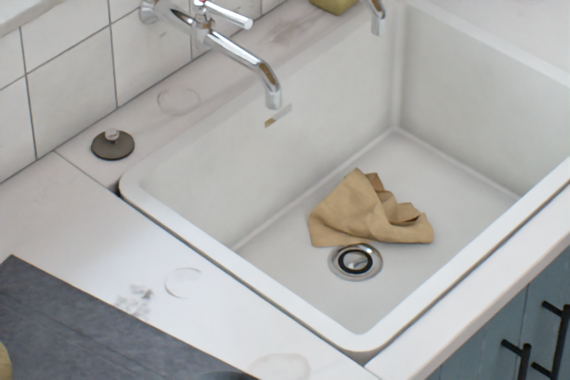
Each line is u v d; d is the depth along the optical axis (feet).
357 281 7.209
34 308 6.007
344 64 7.506
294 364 5.775
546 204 6.478
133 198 6.513
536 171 7.490
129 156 6.764
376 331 5.880
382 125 8.036
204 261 6.230
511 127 7.487
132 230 6.382
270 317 5.974
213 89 7.141
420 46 7.717
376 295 7.137
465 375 6.349
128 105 7.052
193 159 6.860
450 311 5.984
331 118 7.617
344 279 7.221
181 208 6.942
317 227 7.498
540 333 6.837
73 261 6.236
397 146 8.000
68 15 6.502
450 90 7.695
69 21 6.523
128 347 5.837
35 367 5.757
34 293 6.073
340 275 7.240
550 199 6.510
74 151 6.794
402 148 7.987
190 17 6.752
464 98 7.645
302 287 7.187
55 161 6.741
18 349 5.831
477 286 6.091
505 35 7.451
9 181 6.636
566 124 7.205
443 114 7.810
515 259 6.210
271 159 7.350
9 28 6.193
